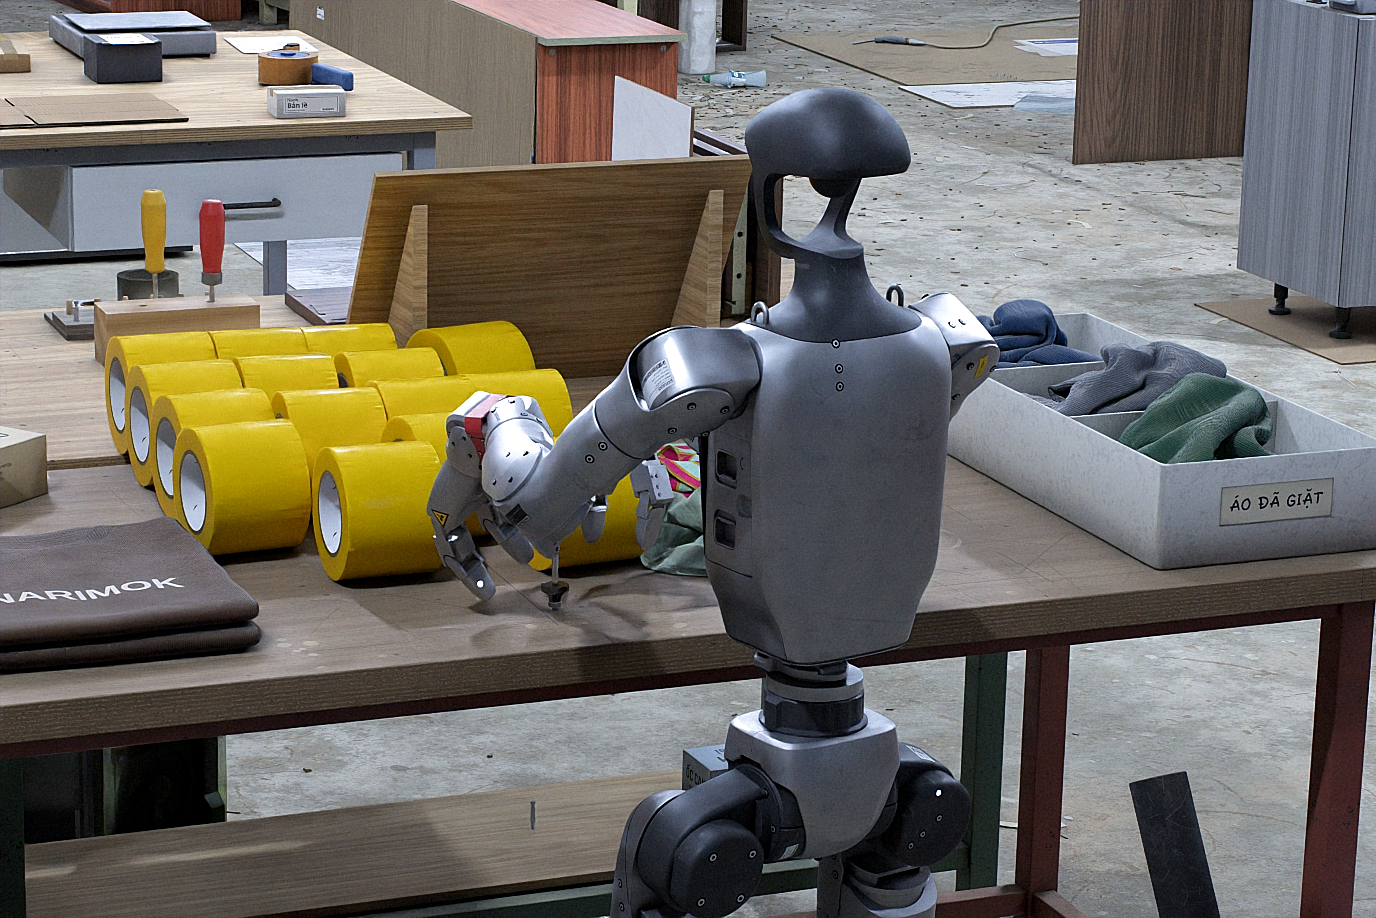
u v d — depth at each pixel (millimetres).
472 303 4092
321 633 3241
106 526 3456
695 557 3464
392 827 4427
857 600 2990
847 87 11701
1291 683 5650
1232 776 5216
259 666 3143
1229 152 10524
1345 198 7911
